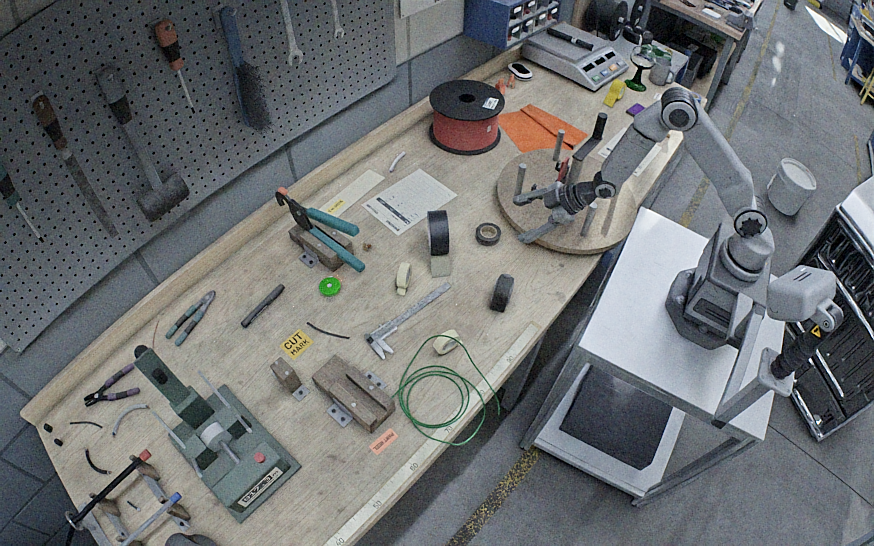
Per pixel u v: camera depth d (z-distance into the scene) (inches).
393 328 40.48
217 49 32.21
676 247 49.01
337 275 44.20
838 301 55.16
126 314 38.77
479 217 48.40
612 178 36.02
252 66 32.95
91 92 25.82
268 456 30.65
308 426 35.43
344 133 50.43
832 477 57.99
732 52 139.79
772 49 165.92
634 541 58.06
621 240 44.44
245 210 45.30
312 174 49.23
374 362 38.83
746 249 34.14
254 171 43.50
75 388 36.39
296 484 32.58
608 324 43.34
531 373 75.94
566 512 61.86
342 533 30.34
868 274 48.07
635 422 60.04
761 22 189.34
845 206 50.14
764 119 125.15
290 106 41.59
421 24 49.44
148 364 29.08
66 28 21.58
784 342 68.76
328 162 50.34
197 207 40.25
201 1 28.57
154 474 31.23
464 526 61.38
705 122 28.72
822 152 117.05
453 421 35.47
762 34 176.74
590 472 60.76
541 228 41.40
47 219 27.60
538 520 61.41
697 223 95.94
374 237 46.93
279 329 40.73
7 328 27.85
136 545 27.29
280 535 30.11
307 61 39.97
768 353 20.88
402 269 41.84
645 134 31.63
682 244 49.27
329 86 43.89
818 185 106.37
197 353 39.17
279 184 47.13
